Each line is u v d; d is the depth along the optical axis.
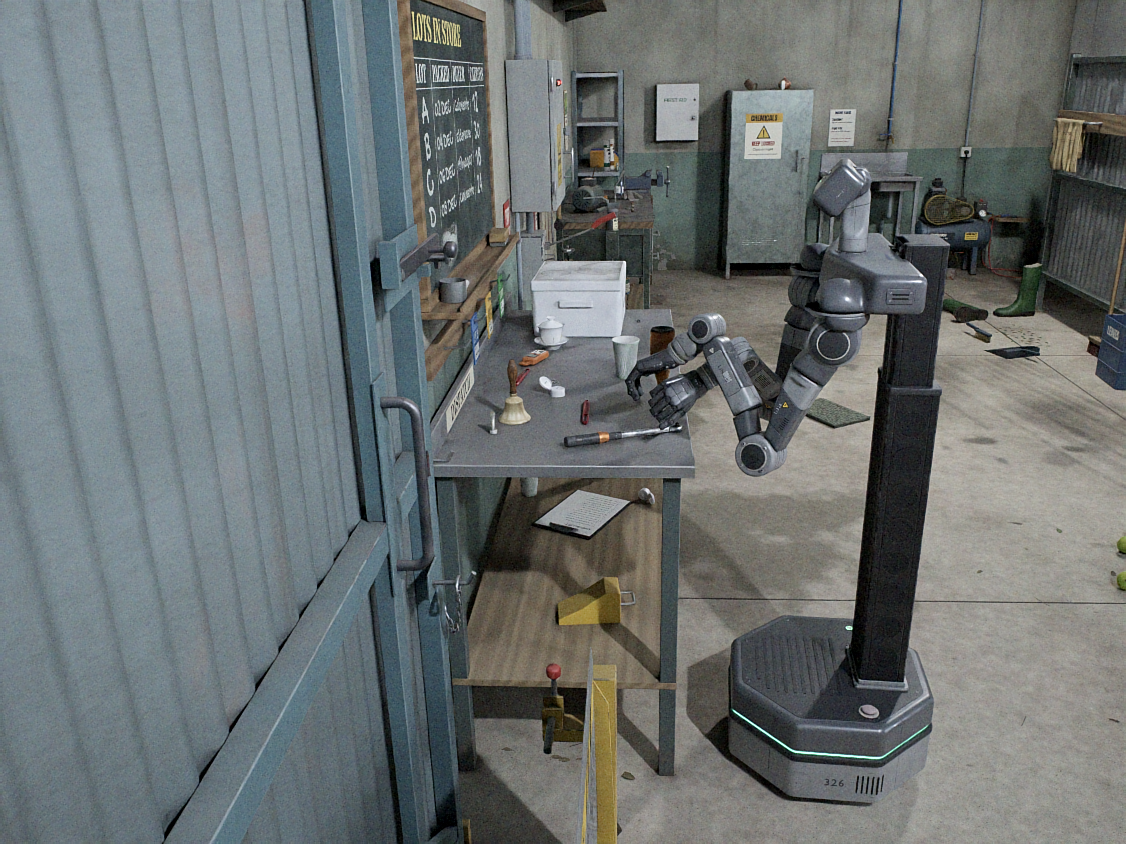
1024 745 2.464
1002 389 5.198
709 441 4.560
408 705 1.592
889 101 7.925
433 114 2.128
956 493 3.940
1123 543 3.396
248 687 1.037
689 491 4.020
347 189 1.270
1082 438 4.489
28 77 0.661
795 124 7.621
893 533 2.165
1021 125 7.923
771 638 2.525
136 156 0.818
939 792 2.312
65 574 0.716
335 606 1.220
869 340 6.197
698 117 8.071
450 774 1.990
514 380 2.319
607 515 3.154
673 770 2.382
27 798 0.679
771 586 3.263
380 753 1.604
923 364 2.030
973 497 3.900
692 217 8.377
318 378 1.284
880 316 6.794
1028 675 2.749
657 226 8.426
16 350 0.654
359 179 1.301
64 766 0.701
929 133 7.995
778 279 8.077
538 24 4.698
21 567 0.648
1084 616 3.036
